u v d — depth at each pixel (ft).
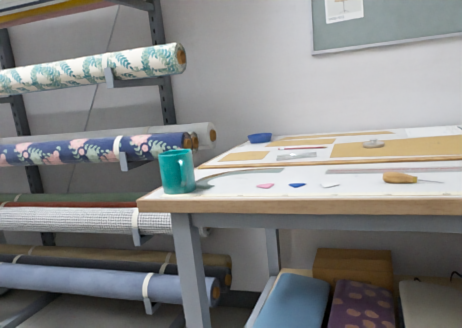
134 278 5.834
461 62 4.955
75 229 5.858
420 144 4.053
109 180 7.229
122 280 5.872
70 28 6.670
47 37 6.867
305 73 5.607
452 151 3.576
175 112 6.434
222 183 3.336
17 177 7.965
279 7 5.492
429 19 4.914
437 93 5.131
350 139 4.852
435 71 5.073
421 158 3.365
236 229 6.626
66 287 6.209
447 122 5.180
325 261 5.432
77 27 6.621
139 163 5.447
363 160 3.530
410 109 5.284
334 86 5.524
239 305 6.985
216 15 5.807
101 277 6.016
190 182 3.136
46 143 5.692
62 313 7.456
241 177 3.478
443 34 4.894
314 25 5.368
